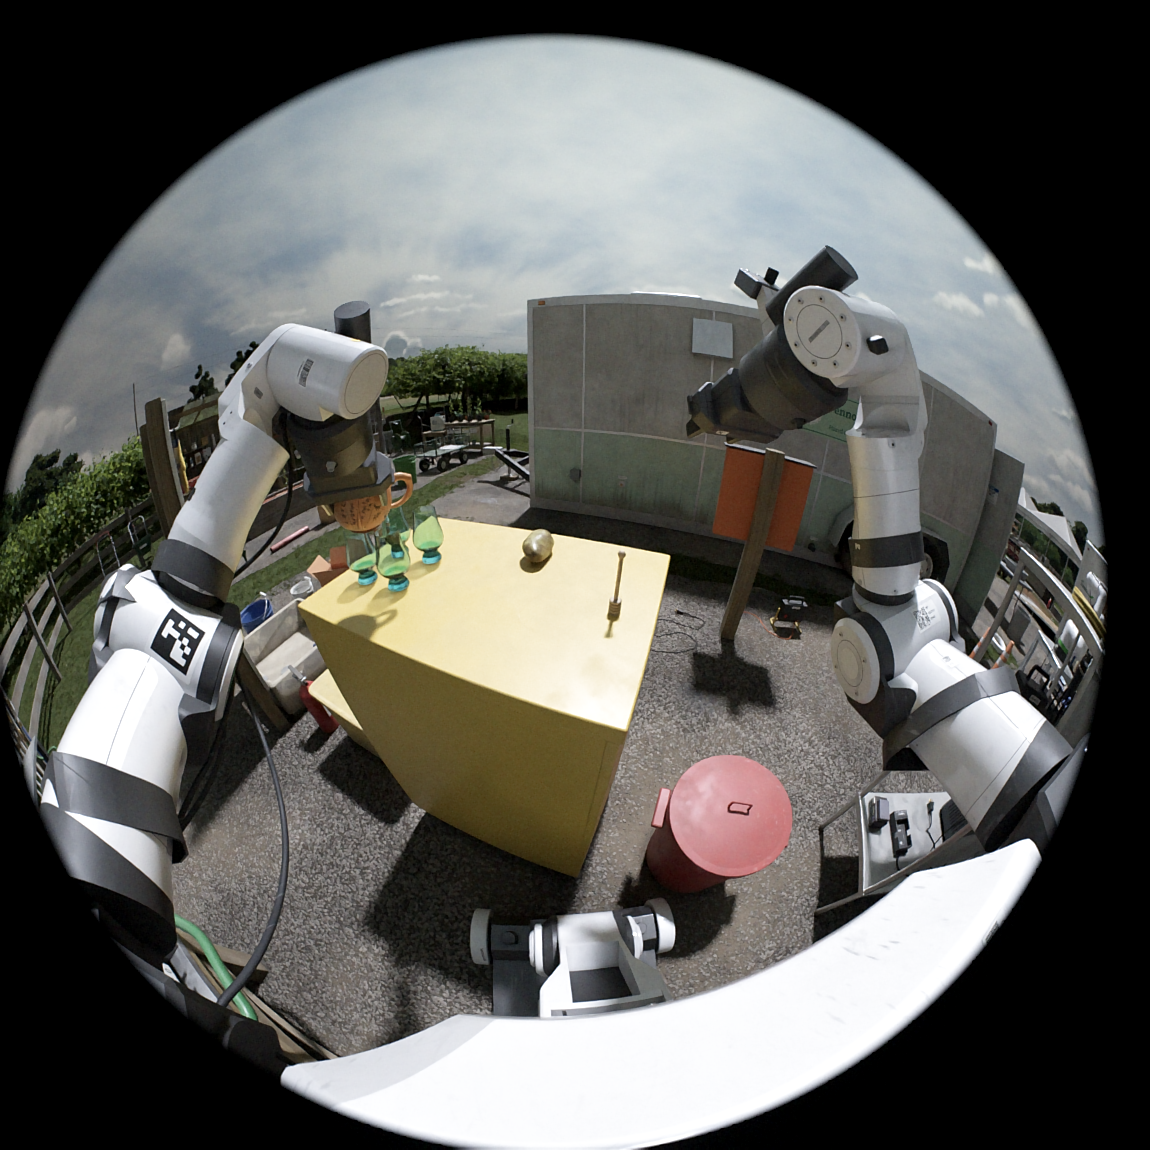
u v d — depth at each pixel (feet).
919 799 2.052
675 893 2.770
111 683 0.228
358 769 4.088
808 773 3.795
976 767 0.223
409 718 1.930
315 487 1.104
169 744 0.316
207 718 0.460
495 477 16.918
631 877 3.013
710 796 2.528
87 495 6.386
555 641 1.626
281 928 1.805
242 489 0.581
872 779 3.347
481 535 2.657
